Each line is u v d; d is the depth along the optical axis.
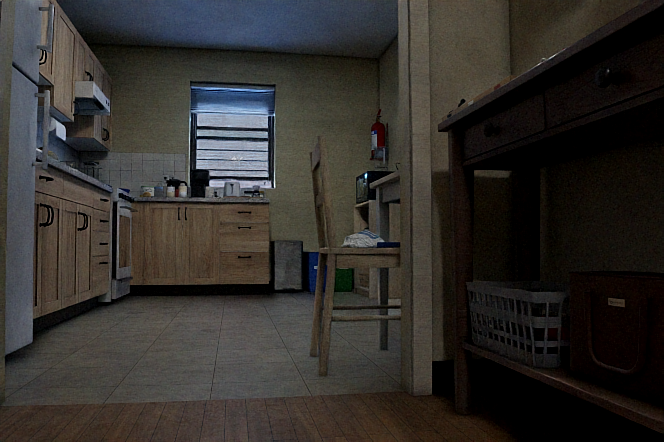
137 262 5.013
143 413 1.484
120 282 4.424
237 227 5.187
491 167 1.493
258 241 5.216
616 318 0.939
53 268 2.919
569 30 1.464
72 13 4.852
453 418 1.446
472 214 1.494
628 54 0.843
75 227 3.331
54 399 1.603
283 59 5.953
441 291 1.714
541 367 1.137
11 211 2.088
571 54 0.930
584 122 0.960
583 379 1.034
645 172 1.188
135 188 5.621
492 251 1.750
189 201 5.095
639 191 1.206
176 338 2.726
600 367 0.957
